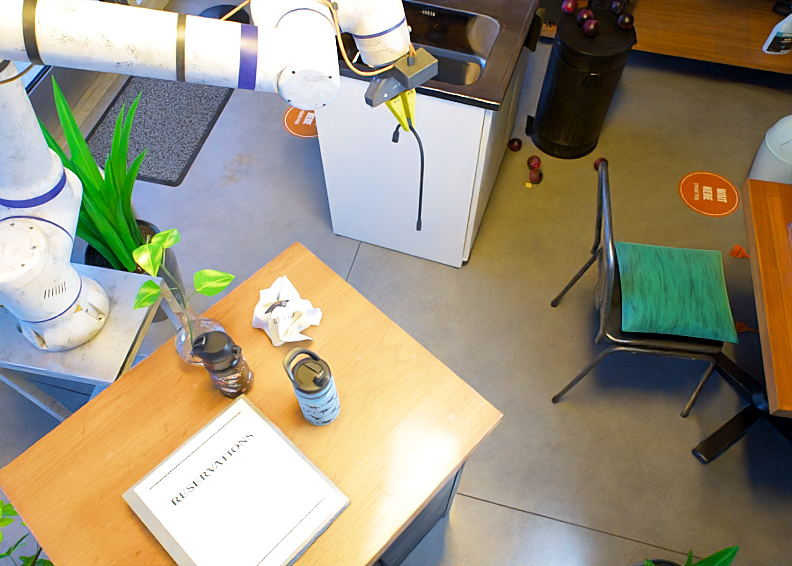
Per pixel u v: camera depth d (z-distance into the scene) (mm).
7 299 1274
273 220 2607
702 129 2874
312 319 1284
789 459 2064
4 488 1130
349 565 1058
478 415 1197
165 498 1077
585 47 2327
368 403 1211
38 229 1283
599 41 2334
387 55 1092
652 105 2961
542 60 3138
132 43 886
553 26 3092
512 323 2341
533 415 2150
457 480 1586
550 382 2214
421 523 1596
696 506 1986
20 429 2135
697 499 1998
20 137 1179
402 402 1212
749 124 2890
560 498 2002
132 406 1211
